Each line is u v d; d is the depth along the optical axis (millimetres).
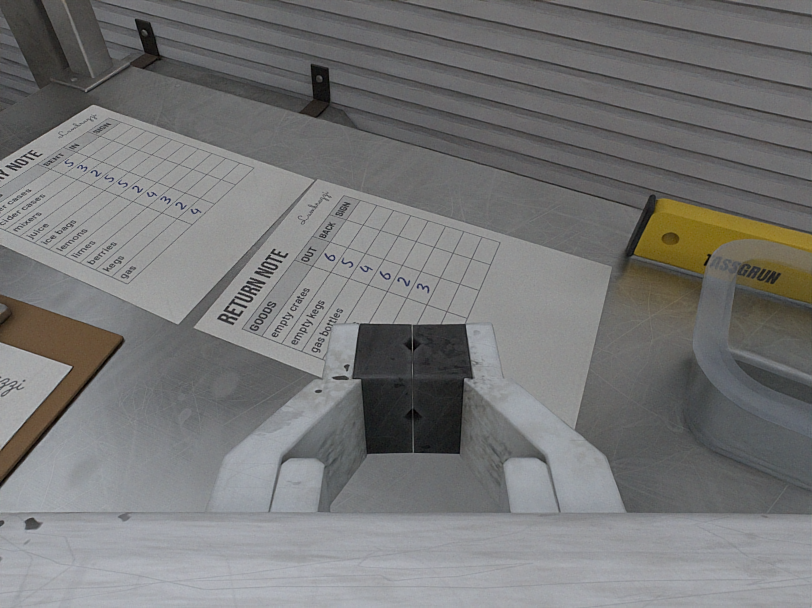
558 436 79
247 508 70
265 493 71
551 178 859
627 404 297
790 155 702
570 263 364
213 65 977
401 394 93
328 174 417
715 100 692
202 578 54
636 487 268
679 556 55
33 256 352
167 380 298
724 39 646
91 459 268
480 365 93
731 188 760
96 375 298
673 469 274
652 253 360
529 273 357
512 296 344
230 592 53
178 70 988
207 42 948
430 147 911
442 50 790
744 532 58
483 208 398
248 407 289
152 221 377
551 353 317
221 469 75
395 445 100
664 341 326
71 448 271
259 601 52
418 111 875
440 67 811
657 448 281
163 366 303
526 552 56
